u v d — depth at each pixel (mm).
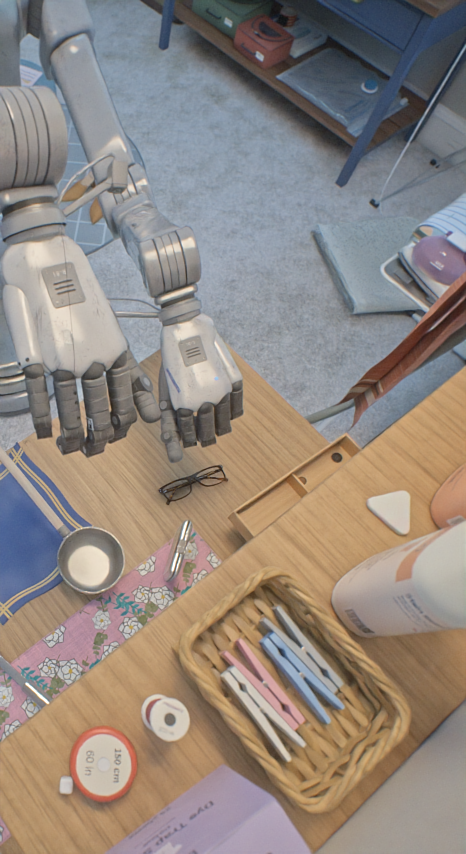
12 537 918
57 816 349
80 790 346
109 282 2260
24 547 911
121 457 975
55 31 958
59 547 851
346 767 338
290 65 2520
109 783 343
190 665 346
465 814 283
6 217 444
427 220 1195
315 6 2605
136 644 388
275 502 872
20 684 818
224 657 372
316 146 2560
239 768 359
